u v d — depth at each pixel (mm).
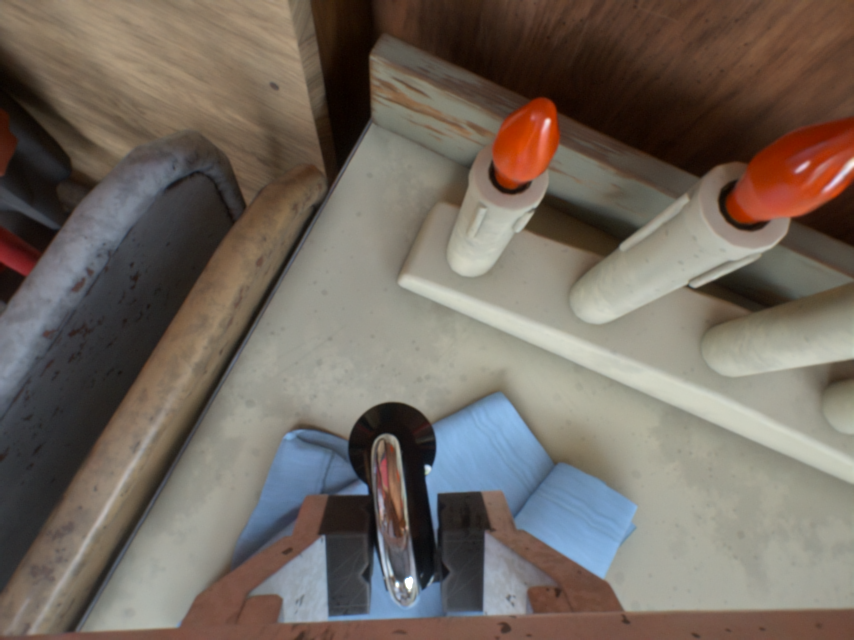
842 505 292
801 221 391
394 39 266
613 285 220
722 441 294
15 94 607
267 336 287
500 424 280
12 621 196
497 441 280
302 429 278
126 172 243
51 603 202
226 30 299
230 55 321
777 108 315
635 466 287
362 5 365
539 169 171
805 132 128
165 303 344
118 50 384
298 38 280
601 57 336
